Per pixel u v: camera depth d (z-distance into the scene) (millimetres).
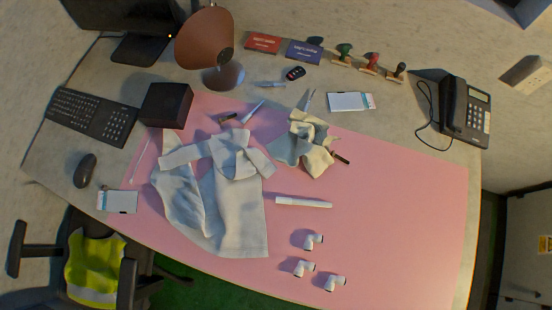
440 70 621
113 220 533
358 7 541
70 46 685
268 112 631
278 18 664
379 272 485
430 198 541
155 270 1056
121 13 560
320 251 507
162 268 1077
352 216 533
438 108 634
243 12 677
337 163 579
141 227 528
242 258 505
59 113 637
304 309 1082
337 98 638
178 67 696
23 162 613
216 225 525
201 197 549
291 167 560
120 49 728
